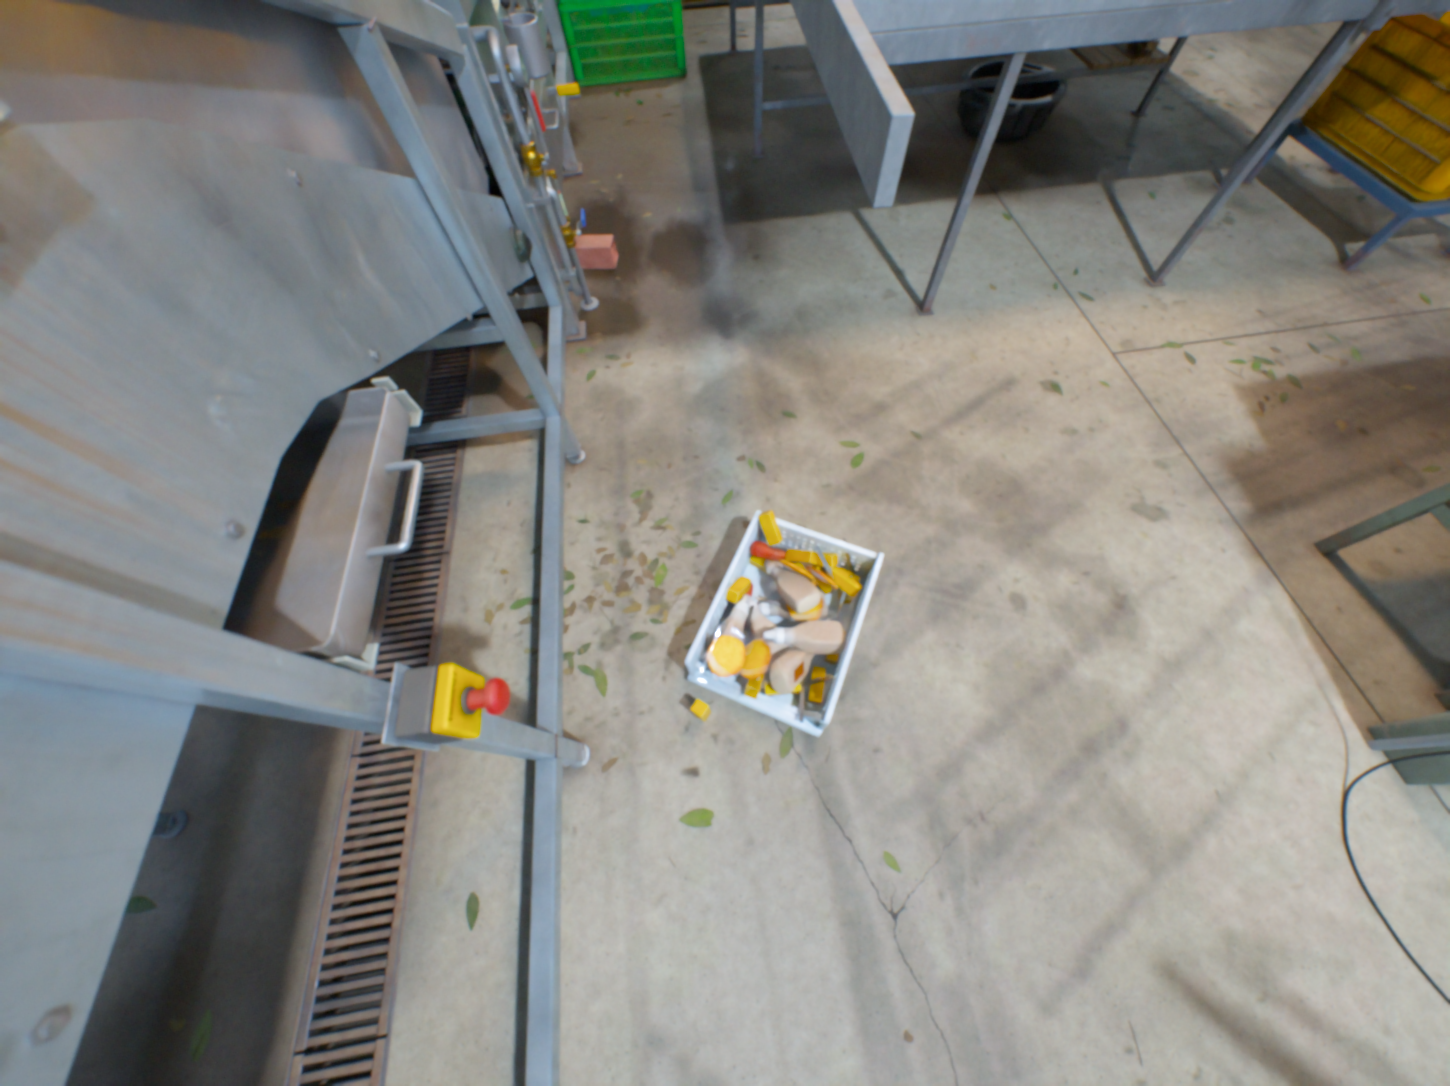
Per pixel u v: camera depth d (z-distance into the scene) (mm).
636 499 1344
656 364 1586
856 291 1734
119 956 903
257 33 528
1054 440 1411
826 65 991
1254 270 1743
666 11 2371
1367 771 972
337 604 434
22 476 270
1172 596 1185
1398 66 1557
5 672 253
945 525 1289
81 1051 844
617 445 1435
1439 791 983
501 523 1319
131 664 272
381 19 648
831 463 1389
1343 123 1700
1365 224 1855
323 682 398
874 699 1088
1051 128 2236
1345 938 880
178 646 297
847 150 2183
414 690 483
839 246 1858
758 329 1653
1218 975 860
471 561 1268
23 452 272
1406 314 1627
